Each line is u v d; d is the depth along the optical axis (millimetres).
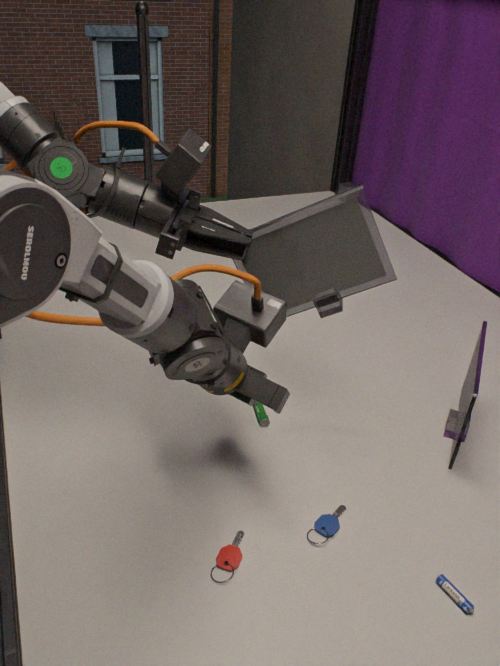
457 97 1156
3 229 245
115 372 872
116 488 688
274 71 2354
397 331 1010
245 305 621
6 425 766
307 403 836
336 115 1964
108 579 590
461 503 697
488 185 1119
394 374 905
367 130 1454
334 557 625
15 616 524
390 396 860
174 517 658
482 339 755
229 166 3031
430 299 1111
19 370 864
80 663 520
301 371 899
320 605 579
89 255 327
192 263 1184
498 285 1148
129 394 832
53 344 923
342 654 539
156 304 413
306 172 2235
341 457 750
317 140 2114
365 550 635
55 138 655
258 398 609
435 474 734
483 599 593
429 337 999
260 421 784
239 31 2622
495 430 809
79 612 559
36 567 597
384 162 1426
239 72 2700
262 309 617
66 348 916
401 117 1329
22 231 254
